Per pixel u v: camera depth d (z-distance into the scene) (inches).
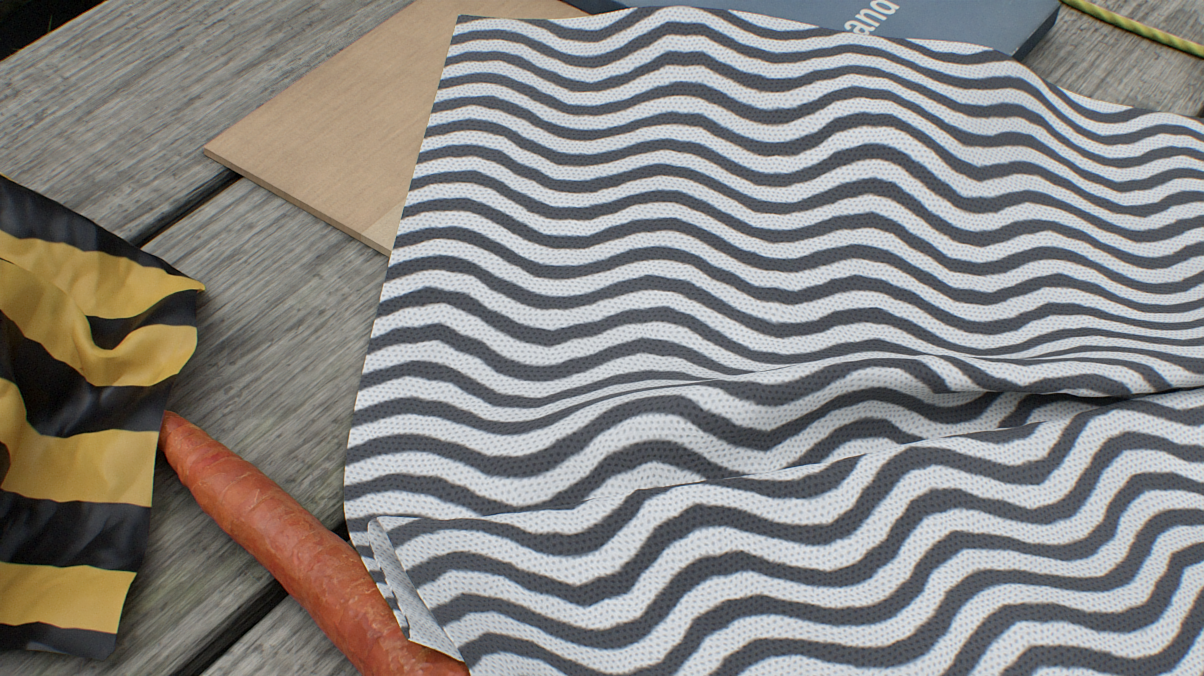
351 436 17.84
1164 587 16.77
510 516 16.71
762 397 17.45
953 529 17.34
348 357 18.85
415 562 15.60
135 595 16.12
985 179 21.80
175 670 15.61
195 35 23.48
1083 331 19.89
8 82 22.38
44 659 15.43
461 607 15.33
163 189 20.82
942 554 17.09
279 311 19.32
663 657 15.95
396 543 15.73
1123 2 26.60
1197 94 24.69
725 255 20.35
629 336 19.15
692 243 20.47
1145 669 16.06
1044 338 19.81
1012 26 24.16
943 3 24.44
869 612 16.43
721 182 21.42
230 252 20.02
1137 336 19.54
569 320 19.25
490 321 19.20
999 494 17.73
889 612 16.42
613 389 18.26
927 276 20.60
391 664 14.76
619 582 16.51
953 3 24.48
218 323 19.09
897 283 20.45
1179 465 18.32
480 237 20.24
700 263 20.20
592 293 19.64
